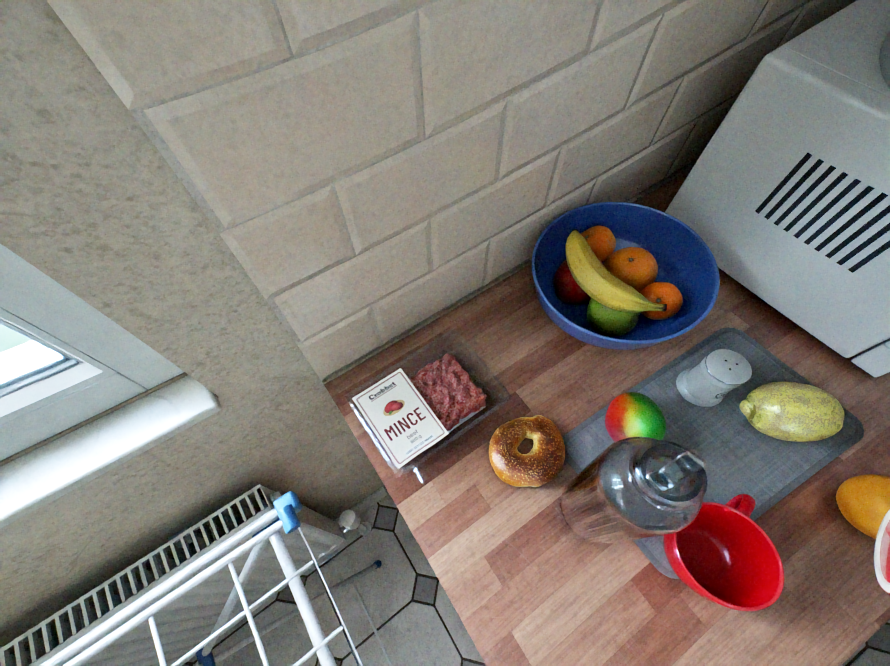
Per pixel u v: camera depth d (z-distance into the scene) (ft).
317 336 1.890
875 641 4.319
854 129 1.746
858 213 1.855
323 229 1.456
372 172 1.402
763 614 1.771
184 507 2.430
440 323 2.356
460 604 1.773
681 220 2.463
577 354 2.261
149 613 1.662
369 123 1.271
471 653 4.219
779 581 1.623
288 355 1.914
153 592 1.754
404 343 2.303
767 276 2.252
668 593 1.793
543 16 1.367
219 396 1.863
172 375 1.815
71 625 2.253
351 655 4.229
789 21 2.236
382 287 1.883
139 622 1.654
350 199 1.428
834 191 1.877
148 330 1.416
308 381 2.171
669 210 2.491
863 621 1.772
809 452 2.030
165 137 1.029
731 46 2.104
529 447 2.044
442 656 4.212
